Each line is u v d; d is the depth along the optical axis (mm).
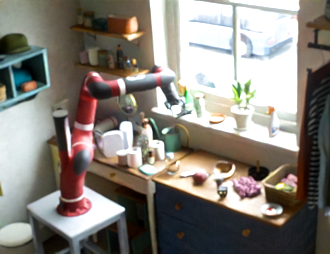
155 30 3824
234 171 3593
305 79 3214
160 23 3845
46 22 3976
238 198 3321
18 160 4062
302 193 2854
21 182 4124
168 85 3596
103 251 3884
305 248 3426
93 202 3620
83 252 4042
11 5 3732
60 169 3443
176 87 4039
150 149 3735
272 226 3118
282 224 3081
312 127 2660
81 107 3503
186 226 3559
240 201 3292
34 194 4239
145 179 3624
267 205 3200
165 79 3435
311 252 3512
